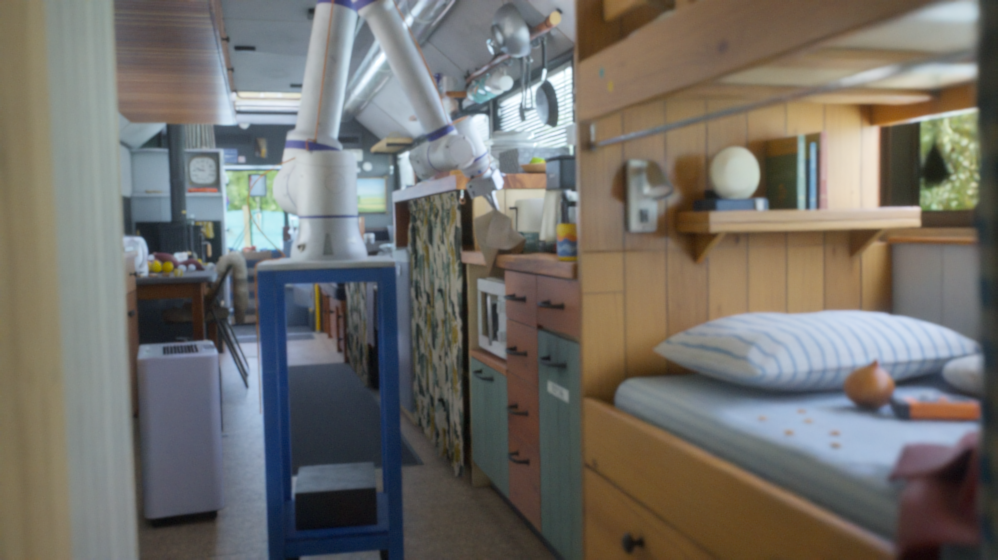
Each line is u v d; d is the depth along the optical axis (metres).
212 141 8.028
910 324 1.538
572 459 2.246
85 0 1.348
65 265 1.140
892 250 1.870
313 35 2.485
